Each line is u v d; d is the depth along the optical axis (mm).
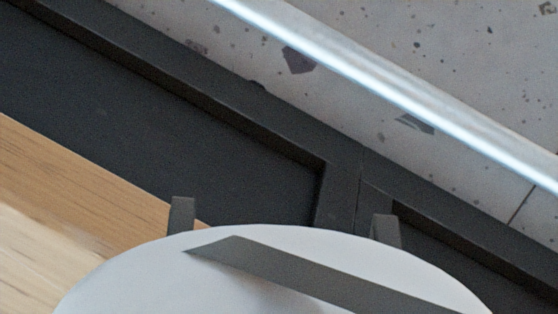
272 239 181
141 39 1340
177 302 169
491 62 1361
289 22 1065
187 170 1174
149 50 1326
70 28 1295
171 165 1166
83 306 179
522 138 1092
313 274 166
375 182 1334
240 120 1312
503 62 1360
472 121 1082
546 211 1419
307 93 1398
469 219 1382
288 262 171
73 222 301
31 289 304
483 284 1299
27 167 311
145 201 327
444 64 1368
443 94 1084
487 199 1421
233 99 1329
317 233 185
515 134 1092
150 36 1361
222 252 176
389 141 1408
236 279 172
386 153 1414
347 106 1398
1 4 1279
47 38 1266
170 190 1122
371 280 175
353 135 1410
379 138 1408
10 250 301
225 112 1310
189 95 1308
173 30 1388
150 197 331
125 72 1293
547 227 1426
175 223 209
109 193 321
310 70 1388
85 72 1243
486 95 1376
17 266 303
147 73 1304
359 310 155
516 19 1341
